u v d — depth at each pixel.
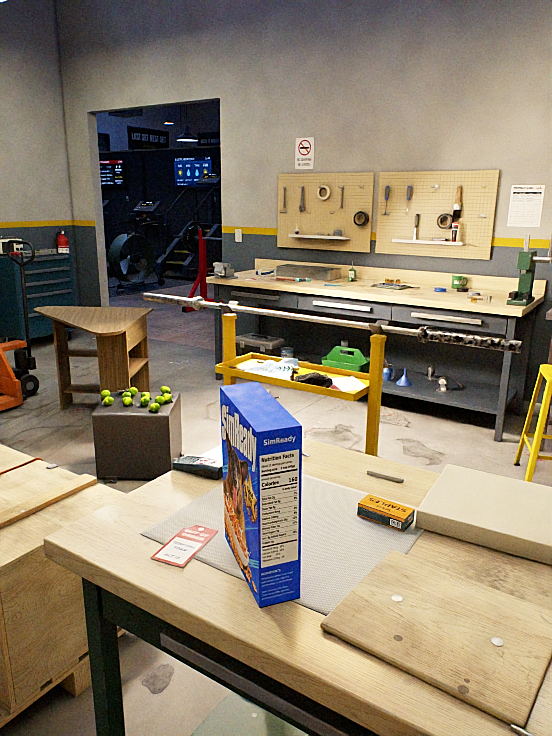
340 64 4.597
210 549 1.106
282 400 4.657
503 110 4.035
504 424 4.200
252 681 0.936
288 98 4.909
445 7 4.091
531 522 1.134
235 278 4.830
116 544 1.121
